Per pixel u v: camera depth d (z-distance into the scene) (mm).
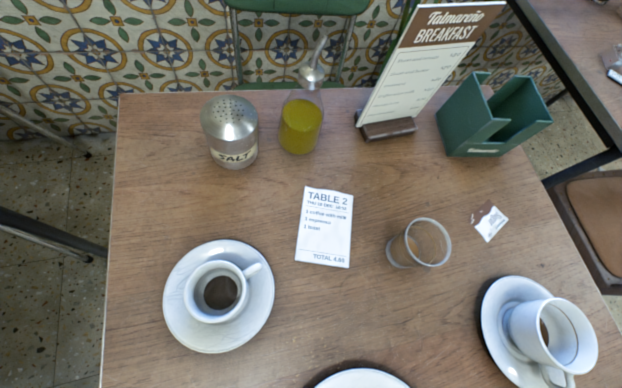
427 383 339
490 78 1443
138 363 295
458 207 447
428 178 458
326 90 491
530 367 361
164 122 409
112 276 321
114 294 315
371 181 436
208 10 802
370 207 418
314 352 330
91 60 859
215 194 381
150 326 310
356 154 450
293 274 360
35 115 1000
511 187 483
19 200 1005
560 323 364
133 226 346
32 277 924
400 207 427
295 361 322
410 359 346
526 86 449
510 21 1110
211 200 377
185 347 308
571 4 782
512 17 1093
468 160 489
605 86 656
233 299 320
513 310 370
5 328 861
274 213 386
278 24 892
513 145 466
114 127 1145
